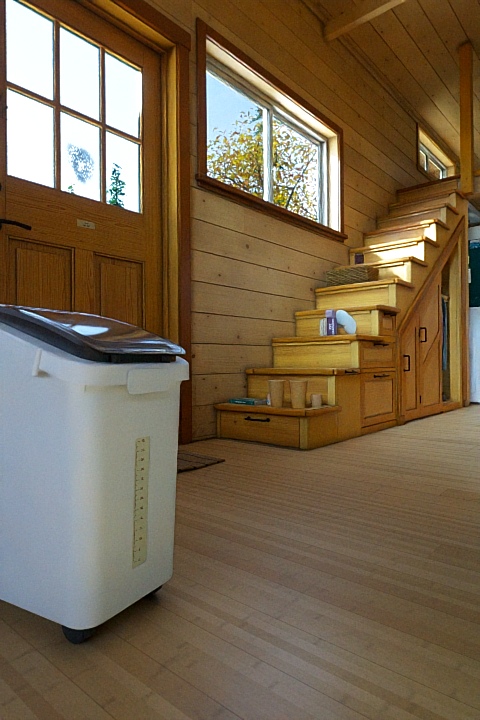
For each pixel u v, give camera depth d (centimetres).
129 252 223.0
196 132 243.2
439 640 68.0
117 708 55.2
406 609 76.5
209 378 249.1
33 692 58.0
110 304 215.4
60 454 64.8
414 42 386.4
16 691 58.2
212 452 211.0
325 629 71.0
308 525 116.1
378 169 414.7
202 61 244.5
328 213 363.3
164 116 236.5
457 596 80.6
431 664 62.6
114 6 207.2
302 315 306.3
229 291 261.9
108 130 216.5
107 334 71.3
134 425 70.6
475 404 426.5
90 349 64.5
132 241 224.4
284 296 303.1
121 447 68.4
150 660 64.0
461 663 62.8
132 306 224.8
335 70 356.6
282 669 61.9
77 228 202.4
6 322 72.2
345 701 56.0
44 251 192.5
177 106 232.7
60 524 65.4
